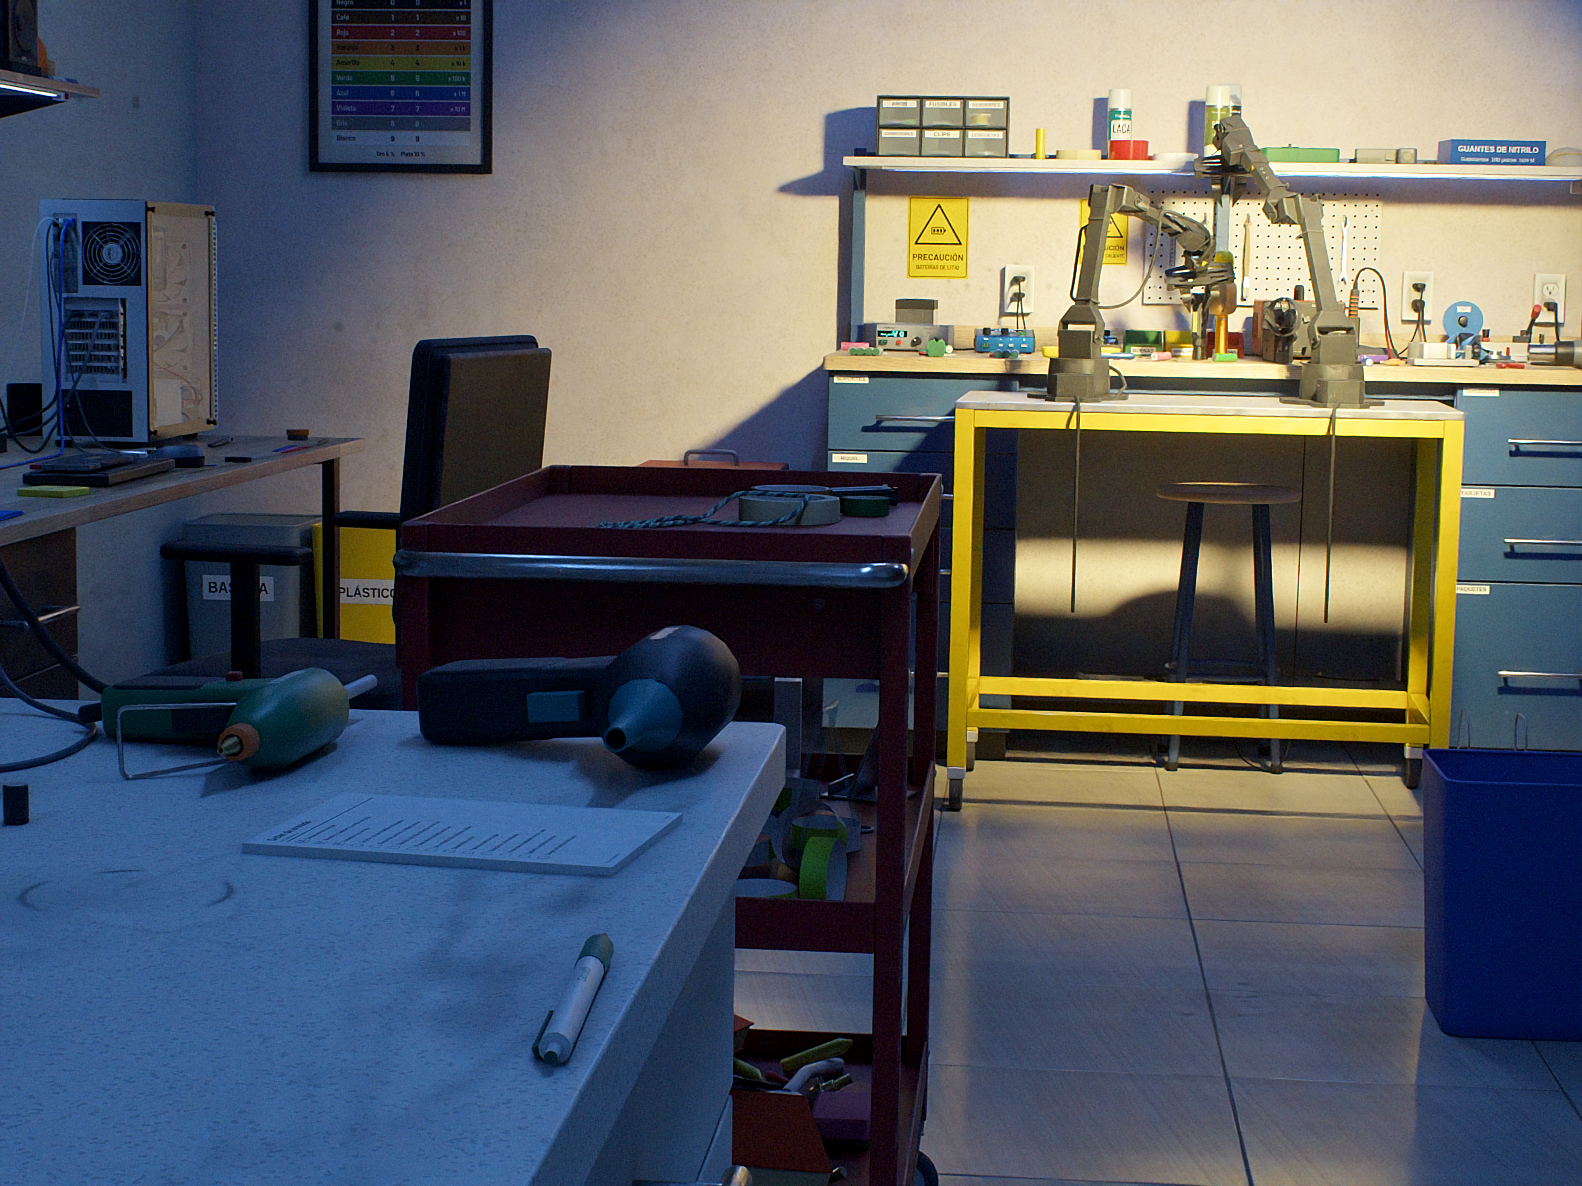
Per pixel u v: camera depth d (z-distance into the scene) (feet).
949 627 19.477
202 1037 2.578
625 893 3.202
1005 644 19.453
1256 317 20.424
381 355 21.942
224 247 21.959
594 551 7.696
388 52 21.611
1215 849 16.805
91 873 3.258
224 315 22.027
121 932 2.975
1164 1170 10.748
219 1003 2.697
